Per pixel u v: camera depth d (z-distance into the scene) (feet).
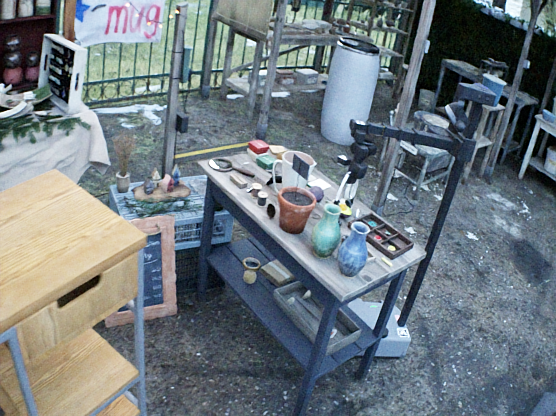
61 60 7.683
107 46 21.109
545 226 14.110
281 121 16.610
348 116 15.278
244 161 7.663
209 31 16.306
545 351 8.936
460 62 19.502
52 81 8.063
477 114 6.289
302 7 43.500
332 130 15.701
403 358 8.258
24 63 8.581
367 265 5.941
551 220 14.627
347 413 7.056
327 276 5.609
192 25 26.921
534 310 10.124
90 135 7.680
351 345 6.961
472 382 7.962
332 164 14.457
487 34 19.584
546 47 17.353
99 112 14.581
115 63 19.068
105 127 13.771
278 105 17.953
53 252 3.847
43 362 4.806
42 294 3.414
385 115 19.647
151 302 7.828
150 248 7.540
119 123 14.167
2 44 8.039
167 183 8.053
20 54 7.920
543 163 17.277
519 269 11.539
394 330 8.043
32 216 4.188
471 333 9.114
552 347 9.075
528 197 15.815
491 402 7.590
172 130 11.045
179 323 7.998
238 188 6.915
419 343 8.651
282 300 7.268
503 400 7.654
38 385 4.534
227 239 8.435
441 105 22.537
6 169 6.798
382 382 7.707
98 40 13.581
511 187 16.201
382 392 7.520
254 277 7.638
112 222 4.387
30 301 3.318
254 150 7.687
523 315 9.895
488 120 15.647
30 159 7.056
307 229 6.365
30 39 8.423
